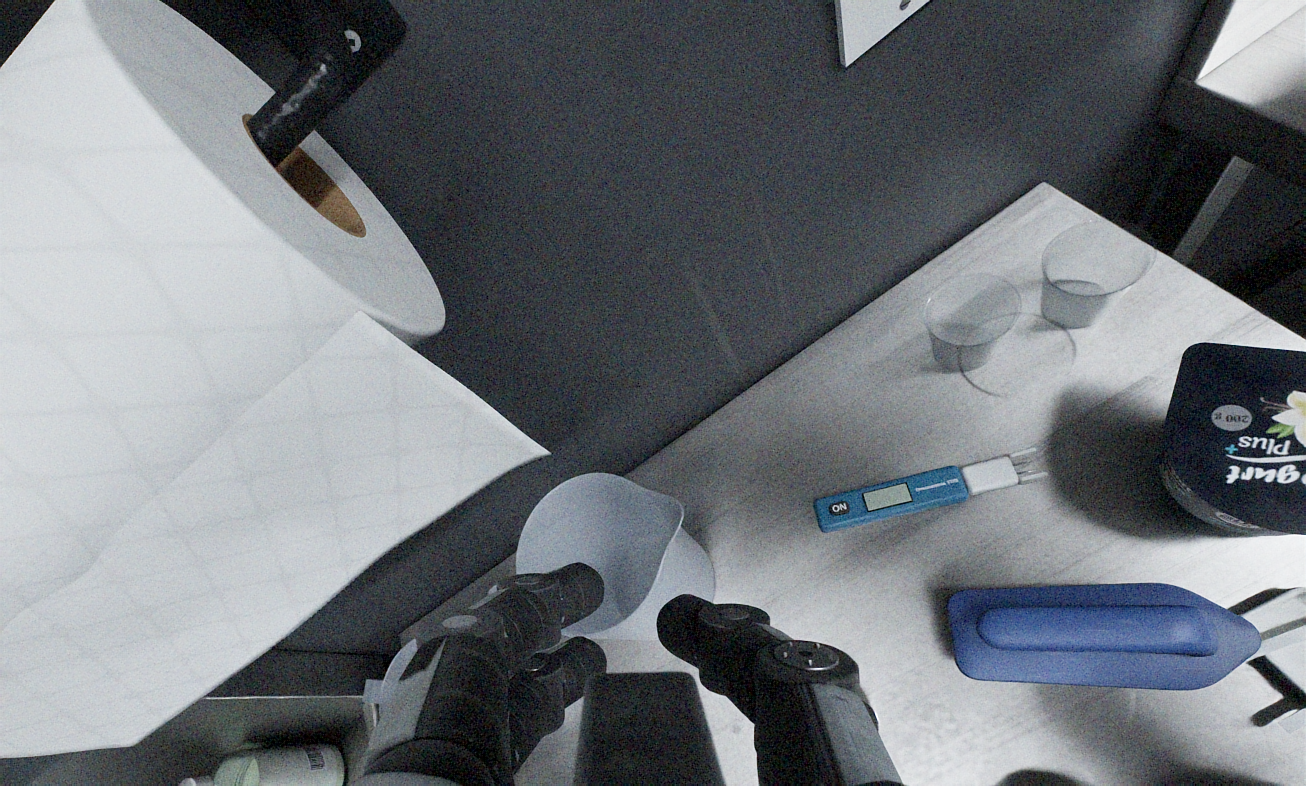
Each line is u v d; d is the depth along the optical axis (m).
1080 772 0.334
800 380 0.494
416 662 0.128
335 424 0.178
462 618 0.153
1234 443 0.305
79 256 0.126
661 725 0.058
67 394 0.140
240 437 0.166
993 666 0.341
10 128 0.122
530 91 0.251
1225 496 0.300
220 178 0.124
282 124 0.154
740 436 0.502
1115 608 0.295
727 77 0.284
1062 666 0.326
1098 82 0.401
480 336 0.346
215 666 0.258
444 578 0.562
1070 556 0.369
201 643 0.242
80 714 0.245
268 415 0.164
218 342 0.142
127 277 0.129
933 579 0.400
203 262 0.129
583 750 0.055
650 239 0.343
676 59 0.267
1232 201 0.650
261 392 0.157
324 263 0.143
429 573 0.542
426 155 0.254
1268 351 0.311
